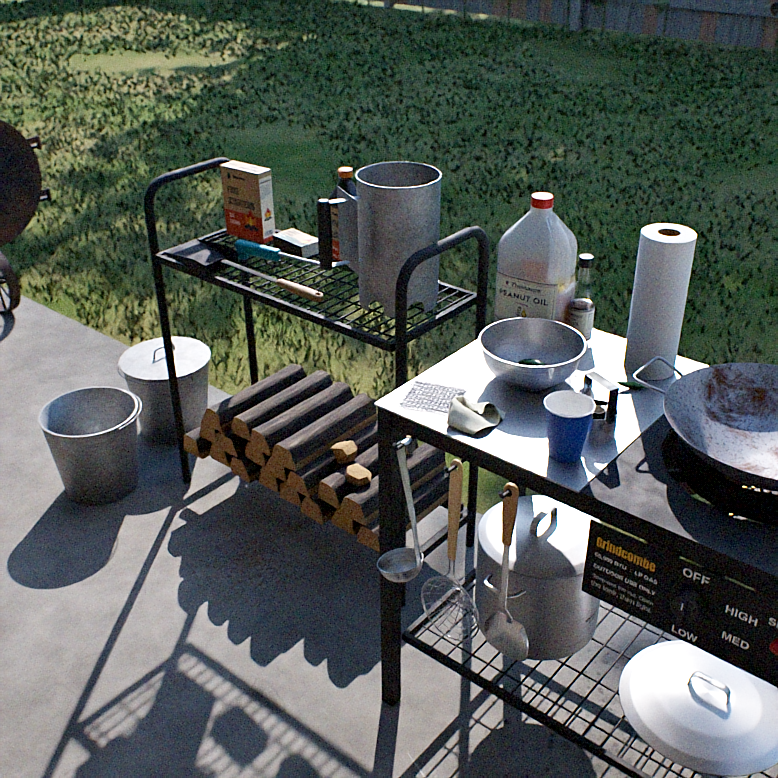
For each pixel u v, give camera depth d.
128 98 6.946
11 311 3.859
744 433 1.603
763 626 1.359
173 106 6.734
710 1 8.561
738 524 1.409
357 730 2.038
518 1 9.828
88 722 2.059
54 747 2.003
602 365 1.834
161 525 2.650
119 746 2.004
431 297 2.131
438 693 2.125
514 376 1.689
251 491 2.787
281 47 8.652
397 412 1.687
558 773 1.942
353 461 2.448
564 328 1.801
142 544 2.579
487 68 7.820
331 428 2.484
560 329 1.808
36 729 2.043
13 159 3.092
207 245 2.440
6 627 2.309
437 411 1.690
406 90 7.213
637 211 4.855
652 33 9.059
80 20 10.159
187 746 2.004
